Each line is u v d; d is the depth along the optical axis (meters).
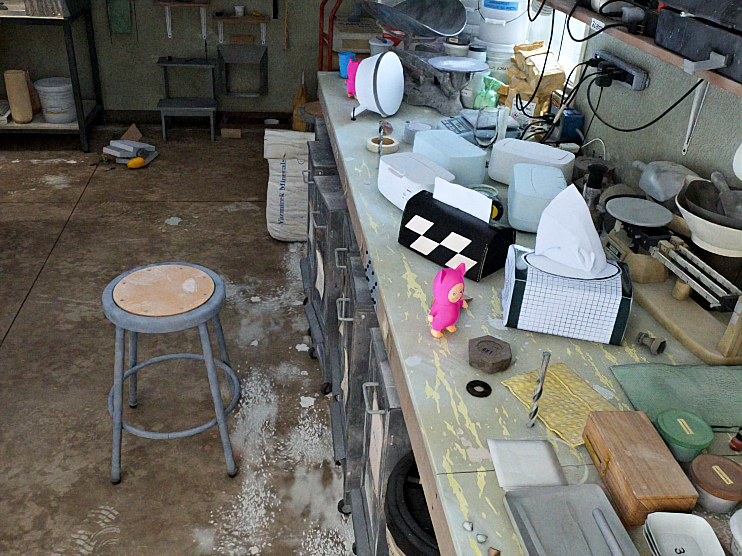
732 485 0.995
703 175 1.700
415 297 1.482
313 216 2.499
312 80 5.179
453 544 0.971
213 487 2.178
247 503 2.130
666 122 1.851
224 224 3.785
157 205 3.944
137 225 3.713
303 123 4.593
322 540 2.029
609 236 1.623
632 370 1.282
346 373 2.017
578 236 1.333
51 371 2.622
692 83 1.736
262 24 4.904
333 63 4.425
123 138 4.595
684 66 1.244
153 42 4.890
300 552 1.988
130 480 2.183
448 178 1.802
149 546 1.977
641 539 0.960
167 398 2.528
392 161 1.889
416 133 2.103
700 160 1.710
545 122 2.319
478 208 1.562
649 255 1.533
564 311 1.353
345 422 2.069
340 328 2.337
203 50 4.964
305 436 2.398
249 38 4.947
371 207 1.872
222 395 2.560
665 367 1.292
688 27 1.327
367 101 2.510
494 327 1.399
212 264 3.397
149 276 2.109
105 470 2.213
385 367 1.506
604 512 0.997
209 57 4.994
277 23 4.940
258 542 2.010
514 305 1.371
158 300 1.997
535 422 1.158
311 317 2.601
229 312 3.039
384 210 1.860
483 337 1.311
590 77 2.274
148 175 4.314
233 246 3.571
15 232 3.565
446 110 2.633
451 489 1.019
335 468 2.278
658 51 1.422
